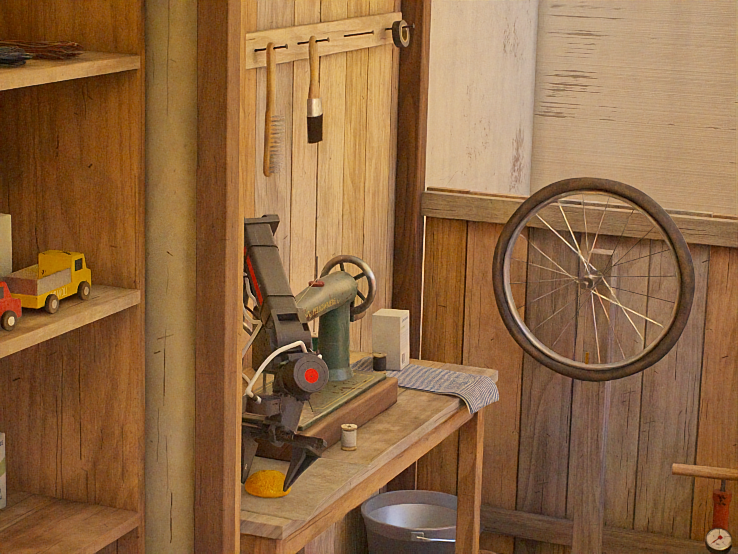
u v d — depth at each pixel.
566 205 4.228
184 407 2.634
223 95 2.466
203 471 2.596
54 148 2.584
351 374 3.395
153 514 2.692
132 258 2.567
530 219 4.266
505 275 4.075
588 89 5.418
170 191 2.574
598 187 3.939
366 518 4.226
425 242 4.416
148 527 2.700
